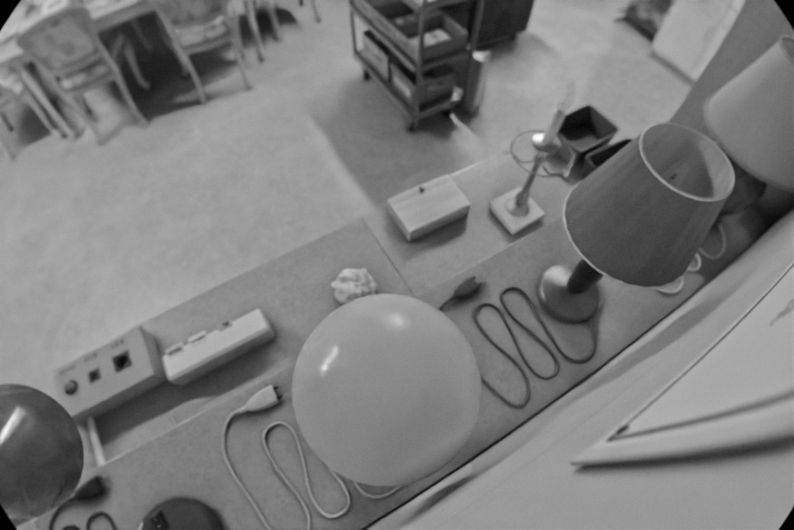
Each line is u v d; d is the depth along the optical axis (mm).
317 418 417
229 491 610
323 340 452
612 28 3164
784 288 211
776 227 744
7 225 2144
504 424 667
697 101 957
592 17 3237
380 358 419
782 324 156
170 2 1959
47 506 348
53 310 1889
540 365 716
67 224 2146
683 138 483
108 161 2377
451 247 1043
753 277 395
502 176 1161
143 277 1989
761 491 76
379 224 1076
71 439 388
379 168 2348
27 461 325
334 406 409
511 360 718
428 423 404
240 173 2322
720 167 458
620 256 502
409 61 2022
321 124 2520
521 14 2749
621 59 2942
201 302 961
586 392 521
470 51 2084
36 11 2025
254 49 2921
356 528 590
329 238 1052
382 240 1051
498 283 794
